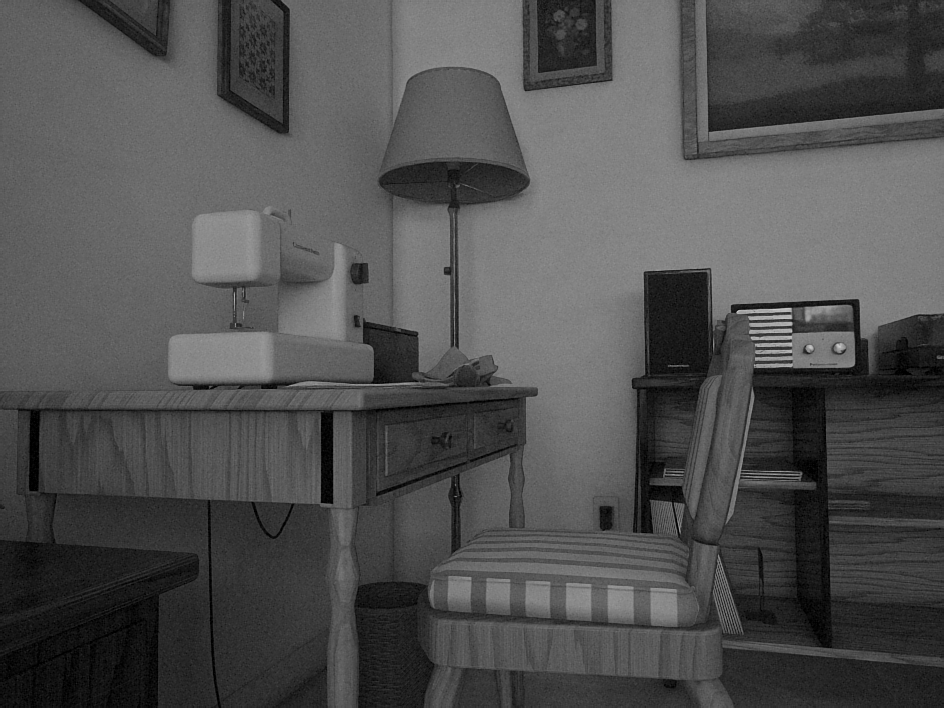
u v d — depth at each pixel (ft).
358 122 7.272
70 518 3.795
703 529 3.402
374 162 7.632
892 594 6.508
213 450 2.908
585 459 7.396
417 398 3.191
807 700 5.603
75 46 3.885
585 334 7.444
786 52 6.962
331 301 4.335
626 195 7.382
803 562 6.293
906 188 6.674
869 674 6.094
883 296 6.693
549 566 3.663
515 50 7.768
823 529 5.482
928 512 5.643
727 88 7.100
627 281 7.346
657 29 7.358
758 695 5.700
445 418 3.792
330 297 4.336
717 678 3.372
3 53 3.471
